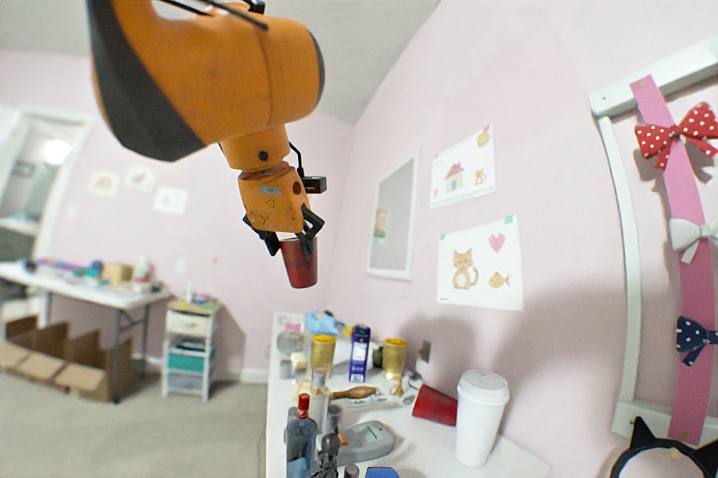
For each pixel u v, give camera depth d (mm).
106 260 1134
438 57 877
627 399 174
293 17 1115
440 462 260
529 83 435
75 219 1027
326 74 1622
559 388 275
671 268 175
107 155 1190
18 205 1354
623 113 247
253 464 743
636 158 231
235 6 135
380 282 1005
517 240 426
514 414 328
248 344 1567
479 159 572
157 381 1092
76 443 388
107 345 1036
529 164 426
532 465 228
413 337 693
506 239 453
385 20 1124
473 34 655
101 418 587
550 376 296
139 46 66
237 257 1638
